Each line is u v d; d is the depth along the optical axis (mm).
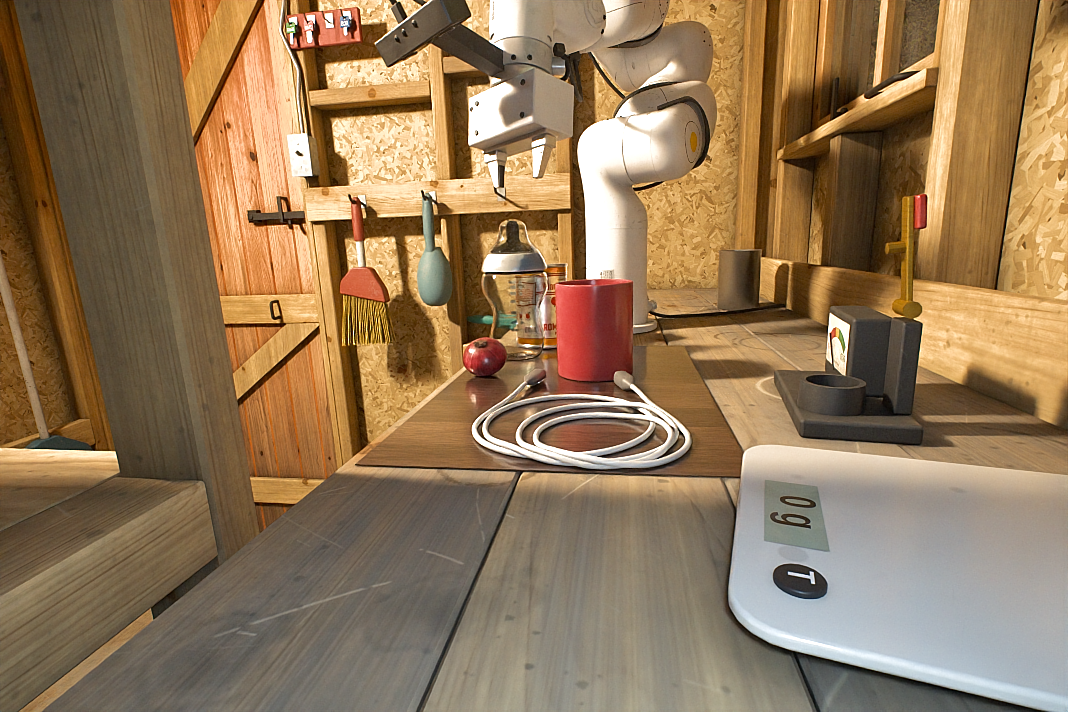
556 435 393
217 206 1621
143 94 280
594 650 189
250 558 254
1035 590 184
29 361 1573
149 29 283
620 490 308
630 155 739
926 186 582
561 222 1398
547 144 589
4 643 216
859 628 170
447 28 497
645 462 329
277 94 1516
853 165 823
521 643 194
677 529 265
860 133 813
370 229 1550
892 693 167
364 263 1438
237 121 1552
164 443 321
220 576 241
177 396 312
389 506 299
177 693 177
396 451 375
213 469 327
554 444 376
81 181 291
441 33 509
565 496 303
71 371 1783
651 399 471
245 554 257
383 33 1423
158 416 317
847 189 832
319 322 1571
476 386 536
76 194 293
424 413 457
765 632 172
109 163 286
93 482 322
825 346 665
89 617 251
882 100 656
